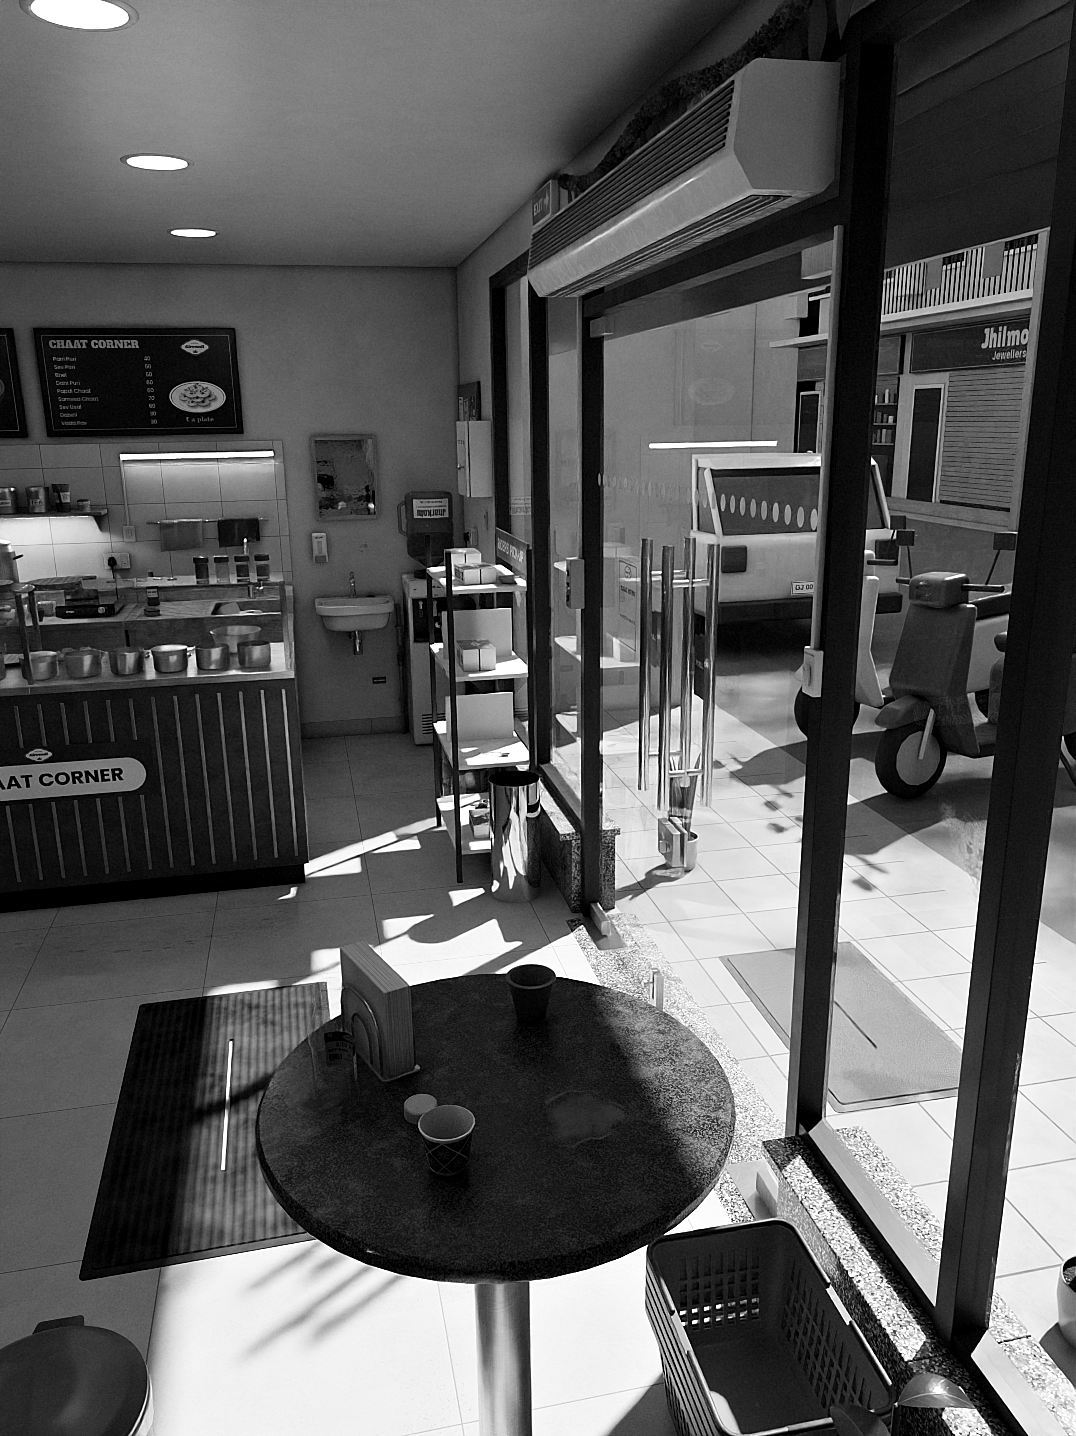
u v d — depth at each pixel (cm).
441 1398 207.5
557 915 407.9
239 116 291.9
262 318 574.4
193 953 383.0
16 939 395.5
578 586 370.0
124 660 406.4
